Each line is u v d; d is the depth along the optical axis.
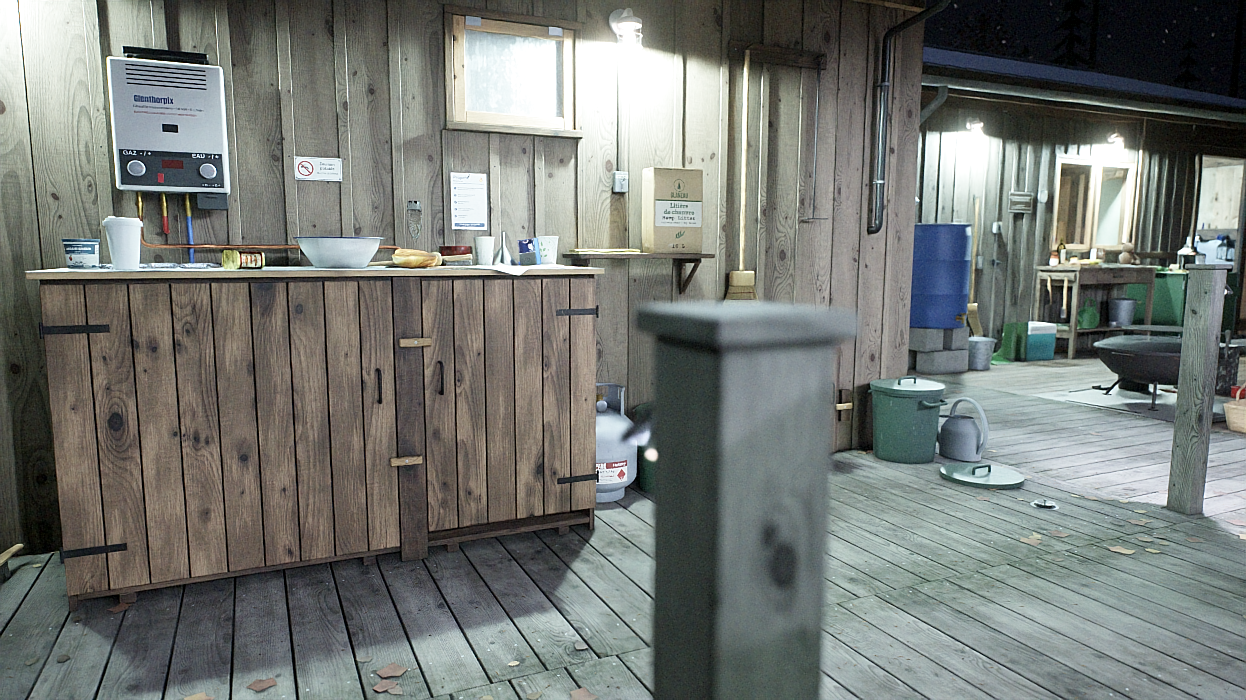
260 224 2.795
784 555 0.502
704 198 3.544
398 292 2.460
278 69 2.762
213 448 2.291
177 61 2.557
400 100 2.937
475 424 2.617
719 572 0.483
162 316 2.197
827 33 3.720
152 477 2.233
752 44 3.445
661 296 3.510
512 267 2.624
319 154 2.850
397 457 2.512
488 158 3.110
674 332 0.493
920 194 7.080
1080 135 7.879
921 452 3.768
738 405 0.474
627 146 3.356
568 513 2.899
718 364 0.467
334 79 2.841
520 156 3.164
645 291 3.473
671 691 0.544
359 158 2.909
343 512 2.469
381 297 2.441
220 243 2.749
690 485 0.505
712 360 0.473
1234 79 13.120
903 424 3.750
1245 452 4.026
